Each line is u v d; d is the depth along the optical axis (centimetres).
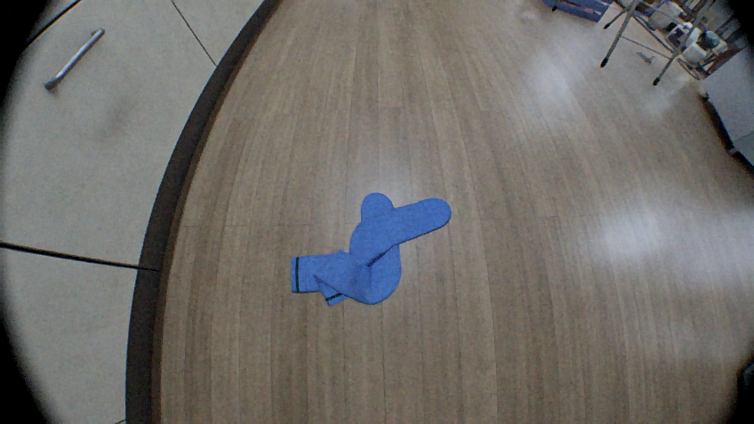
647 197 47.8
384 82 58.7
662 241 42.9
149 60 28.6
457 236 43.3
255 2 60.4
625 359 33.0
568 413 30.2
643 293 38.1
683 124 63.5
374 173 48.0
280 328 36.6
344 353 35.5
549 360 34.4
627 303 37.5
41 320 12.6
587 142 53.7
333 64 62.0
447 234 43.4
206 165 48.8
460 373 34.3
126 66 24.3
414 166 48.7
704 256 40.9
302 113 54.3
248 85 59.4
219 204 45.0
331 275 38.8
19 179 11.3
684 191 49.4
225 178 47.4
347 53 64.2
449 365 34.9
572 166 50.2
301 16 76.2
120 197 26.6
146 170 31.9
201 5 37.8
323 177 47.5
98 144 21.9
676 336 33.5
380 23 72.3
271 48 66.9
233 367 33.4
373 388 33.4
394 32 69.6
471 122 53.9
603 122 57.6
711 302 35.6
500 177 48.2
